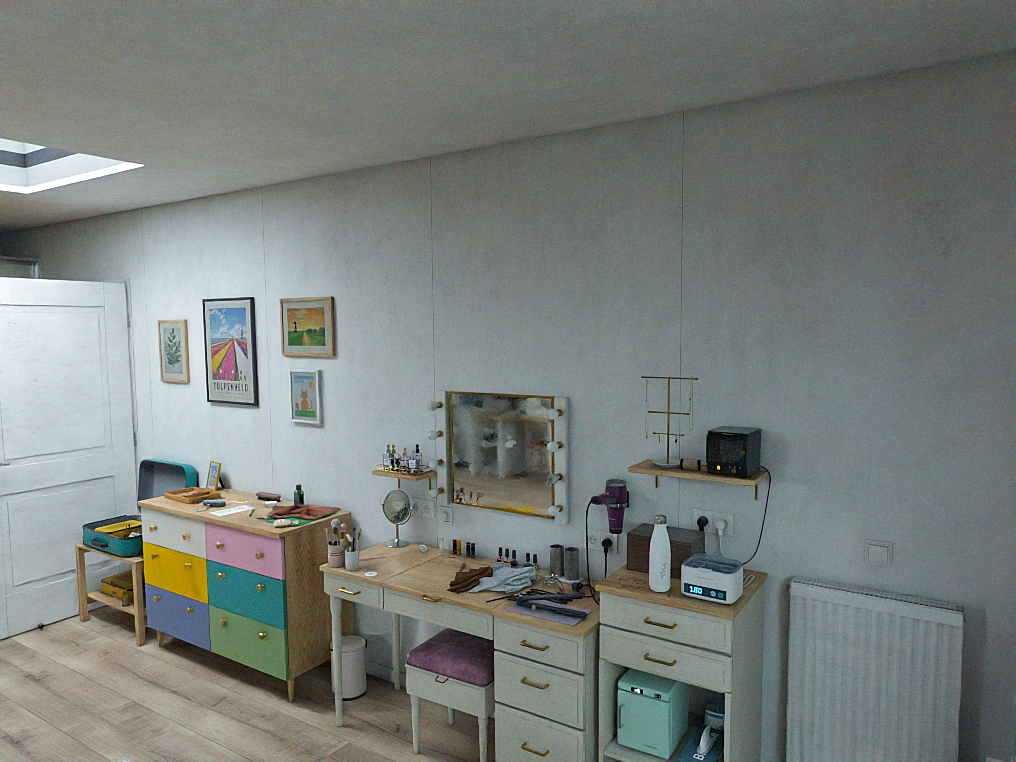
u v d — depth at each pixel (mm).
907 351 2288
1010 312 2132
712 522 2674
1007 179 2112
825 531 2465
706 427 2667
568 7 1765
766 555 2582
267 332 4003
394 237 3436
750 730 2484
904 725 2288
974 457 2210
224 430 4289
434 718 3318
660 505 2792
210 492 4116
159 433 4675
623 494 2776
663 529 2380
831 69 2211
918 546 2313
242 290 4096
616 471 2885
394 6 1751
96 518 4629
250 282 4051
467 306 3230
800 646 2449
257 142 3010
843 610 2362
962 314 2199
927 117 2210
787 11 1799
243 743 3131
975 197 2158
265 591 3445
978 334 2180
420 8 1763
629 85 2341
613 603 2450
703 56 2095
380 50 2027
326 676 3728
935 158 2206
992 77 2113
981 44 2024
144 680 3704
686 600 2320
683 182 2644
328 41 1960
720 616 2235
